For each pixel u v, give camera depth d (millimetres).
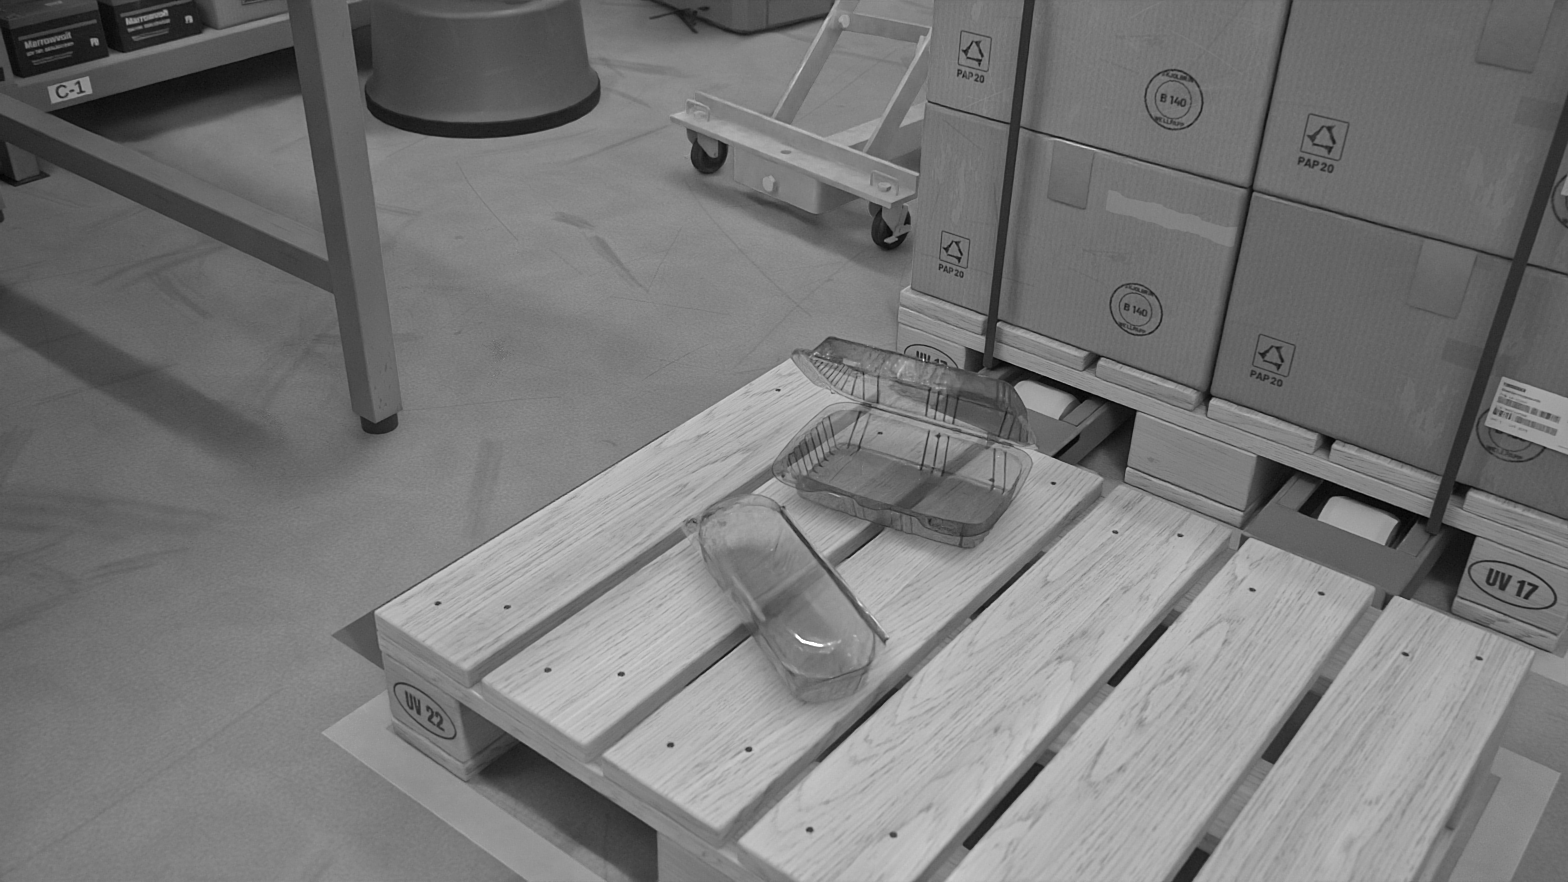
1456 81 1323
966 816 1087
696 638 1250
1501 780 1331
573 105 2669
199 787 1289
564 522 1387
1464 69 1315
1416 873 1059
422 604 1280
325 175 1602
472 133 2593
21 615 1479
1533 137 1303
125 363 1905
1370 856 1065
